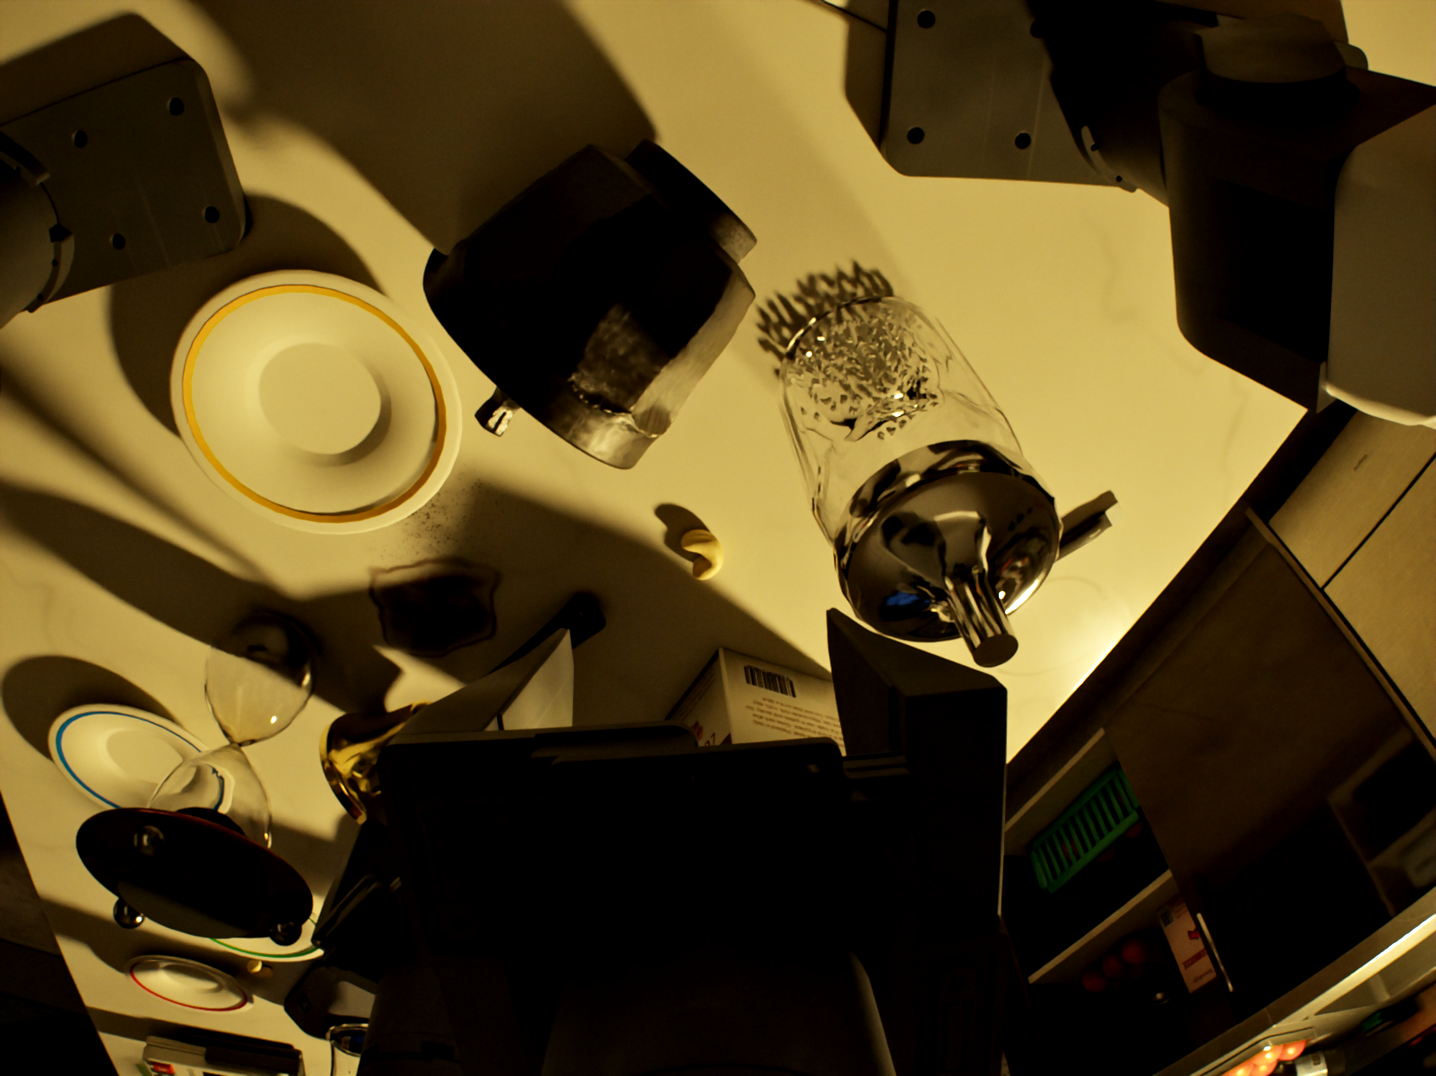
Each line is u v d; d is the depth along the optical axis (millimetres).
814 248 314
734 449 368
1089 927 2150
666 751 148
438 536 380
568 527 385
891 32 260
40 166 240
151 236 267
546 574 401
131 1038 752
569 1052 114
